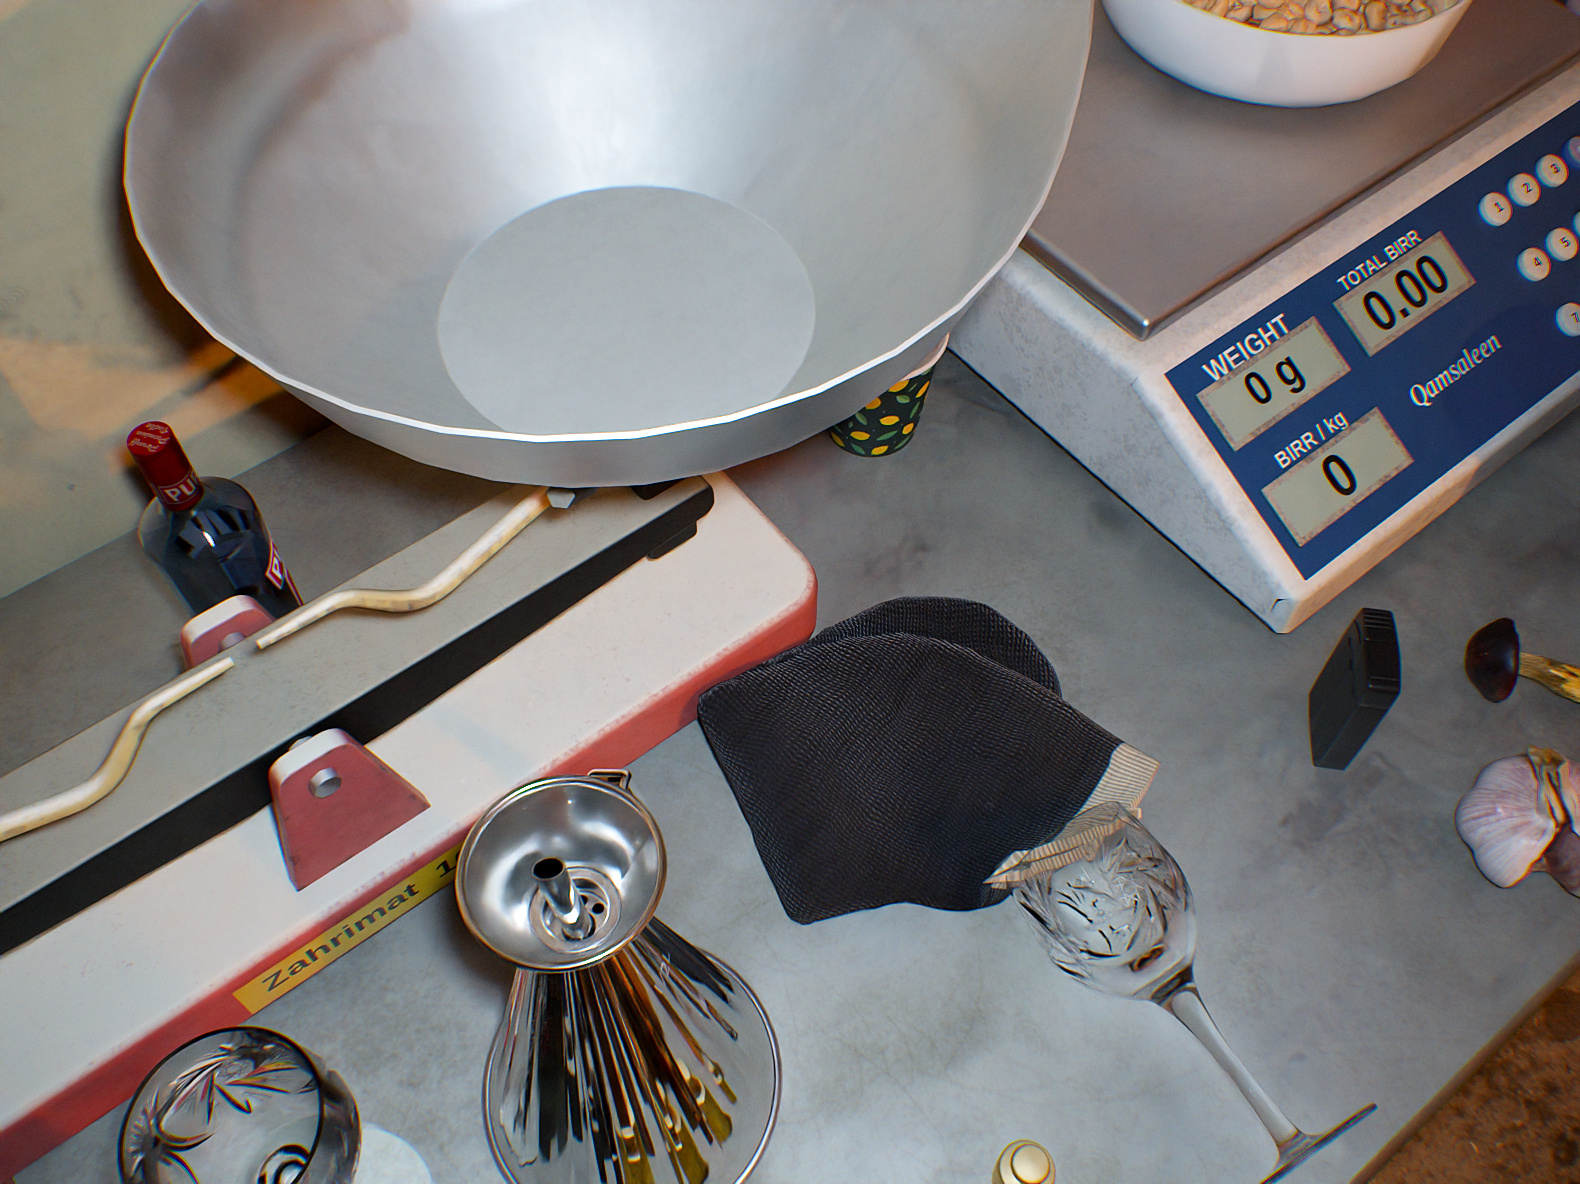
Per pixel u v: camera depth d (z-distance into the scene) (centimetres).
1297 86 59.5
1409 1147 129.5
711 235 46.2
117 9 48.2
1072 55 38.8
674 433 31.0
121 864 43.2
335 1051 50.1
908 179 43.1
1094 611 60.6
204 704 45.0
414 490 64.1
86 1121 46.6
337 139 43.3
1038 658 58.3
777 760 52.3
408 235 44.3
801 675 54.5
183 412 61.4
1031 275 59.6
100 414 58.8
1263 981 51.6
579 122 47.0
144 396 59.6
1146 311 55.5
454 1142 48.4
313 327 39.4
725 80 46.6
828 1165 48.0
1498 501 63.9
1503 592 61.2
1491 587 61.3
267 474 64.6
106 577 61.4
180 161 38.0
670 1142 43.2
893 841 52.6
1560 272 63.6
